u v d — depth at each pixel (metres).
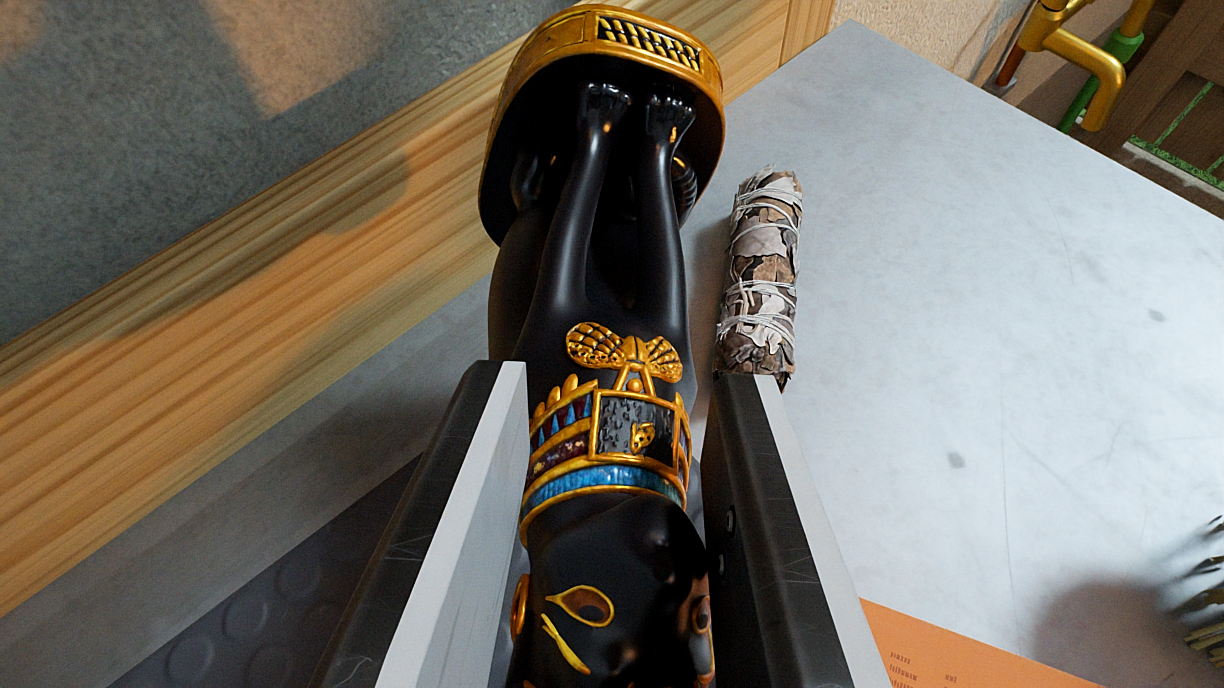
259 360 0.248
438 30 0.267
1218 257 0.281
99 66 0.199
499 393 0.086
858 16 0.497
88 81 0.200
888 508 0.241
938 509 0.239
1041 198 0.304
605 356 0.108
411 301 0.285
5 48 0.182
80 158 0.212
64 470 0.222
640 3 0.259
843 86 0.351
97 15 0.190
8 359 0.196
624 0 0.258
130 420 0.227
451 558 0.059
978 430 0.252
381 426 0.273
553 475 0.101
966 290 0.283
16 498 0.217
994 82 0.833
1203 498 0.233
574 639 0.081
